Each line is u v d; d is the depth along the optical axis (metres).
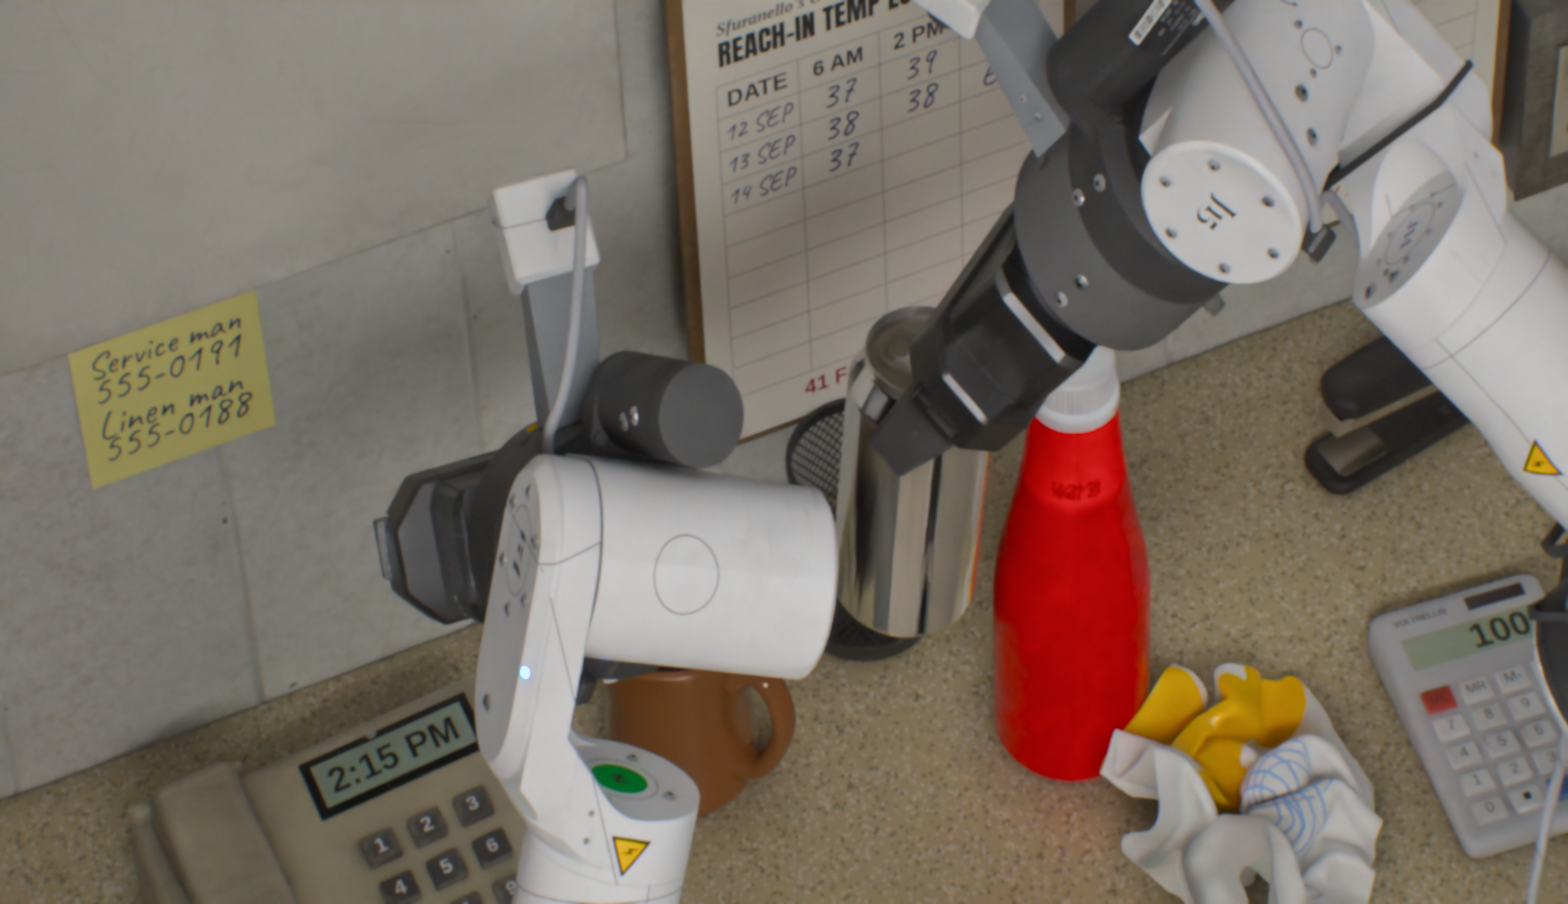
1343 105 1.606
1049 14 2.169
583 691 1.629
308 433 2.181
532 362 1.662
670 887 1.606
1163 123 1.608
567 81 1.915
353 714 2.264
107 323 1.887
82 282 1.868
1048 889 2.162
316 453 2.191
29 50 1.786
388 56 1.866
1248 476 2.351
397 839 2.132
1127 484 2.123
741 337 2.209
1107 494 2.106
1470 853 2.160
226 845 2.086
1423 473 2.346
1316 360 2.409
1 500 2.124
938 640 2.280
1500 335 1.622
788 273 2.197
